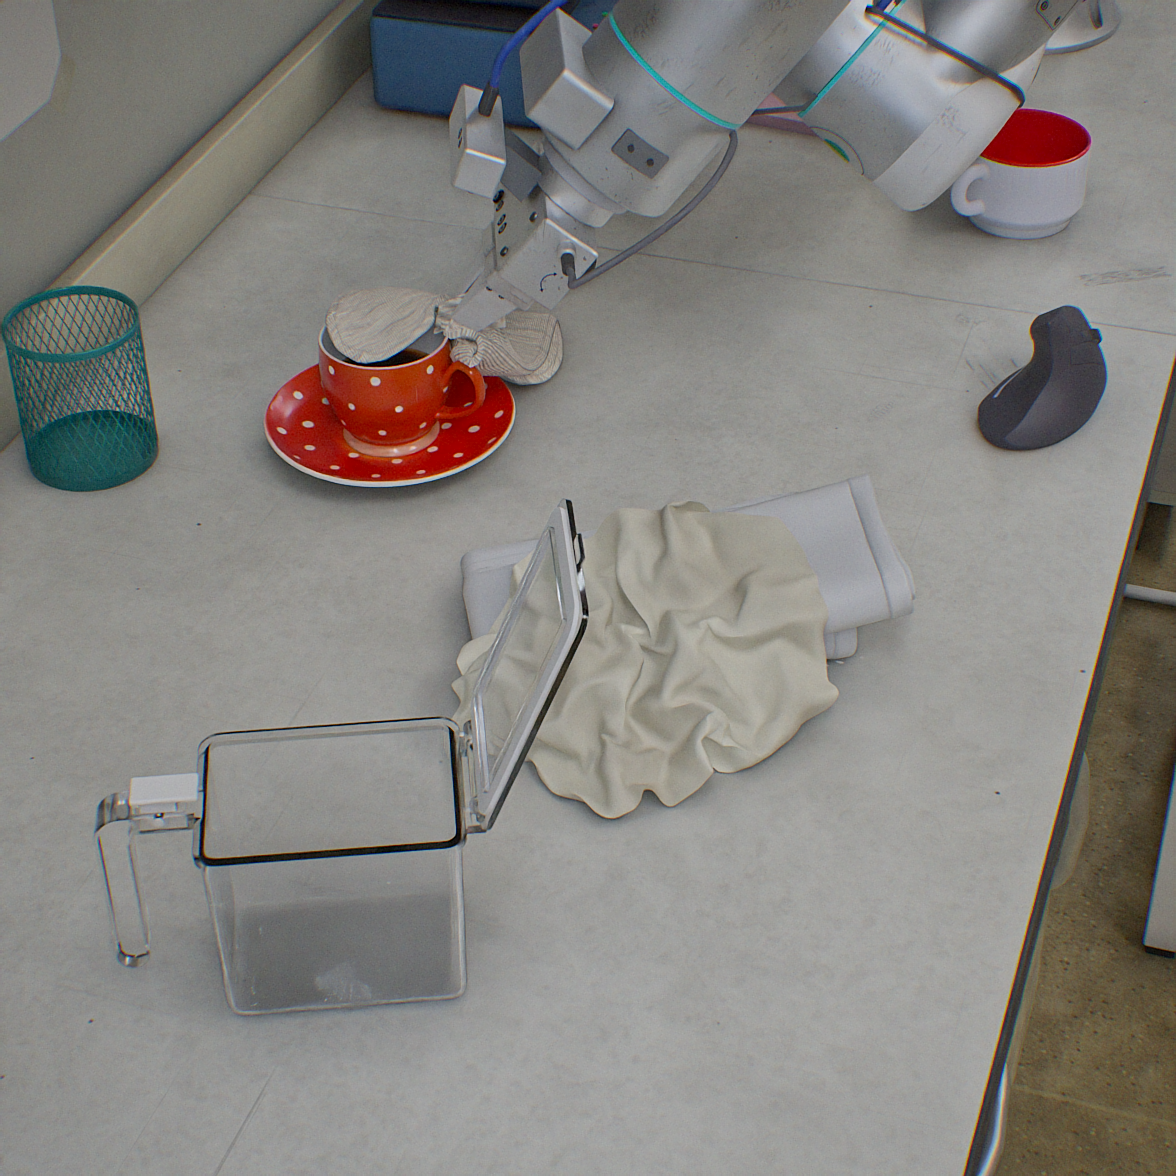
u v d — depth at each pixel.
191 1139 1.014
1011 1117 2.127
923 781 1.191
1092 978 2.263
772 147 1.764
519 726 0.978
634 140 1.287
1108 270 1.607
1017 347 1.528
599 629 1.208
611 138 1.288
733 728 1.202
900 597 1.212
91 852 1.159
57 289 1.413
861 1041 1.053
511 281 1.328
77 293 1.417
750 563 1.236
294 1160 1.004
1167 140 1.763
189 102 1.638
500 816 1.175
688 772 1.182
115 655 1.284
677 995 1.077
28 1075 1.044
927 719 1.230
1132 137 1.768
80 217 1.522
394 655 1.280
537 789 1.191
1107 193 1.697
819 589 1.217
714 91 1.272
